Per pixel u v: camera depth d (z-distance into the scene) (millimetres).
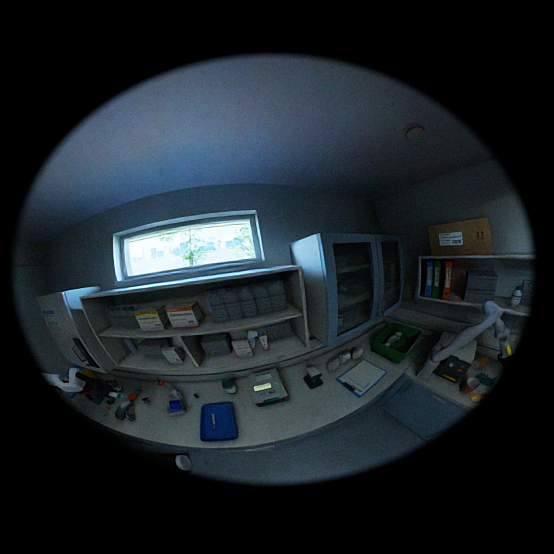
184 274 603
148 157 233
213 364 454
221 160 409
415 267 754
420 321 666
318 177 638
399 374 396
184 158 327
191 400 401
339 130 237
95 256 402
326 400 402
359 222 925
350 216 893
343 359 697
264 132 271
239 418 312
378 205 944
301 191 764
